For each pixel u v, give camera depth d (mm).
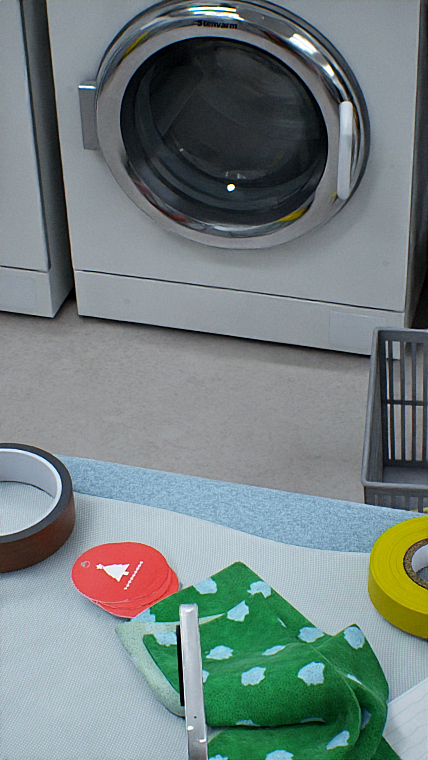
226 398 2370
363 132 2146
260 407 2347
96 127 2250
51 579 813
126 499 870
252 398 2368
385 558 789
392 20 2042
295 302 2405
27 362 2469
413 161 2191
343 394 2369
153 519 852
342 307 2384
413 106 2119
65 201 2521
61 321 2568
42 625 784
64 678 752
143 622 771
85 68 2236
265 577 810
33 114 2312
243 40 2085
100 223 2415
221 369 2436
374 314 2374
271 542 833
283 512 856
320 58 2074
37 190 2386
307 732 700
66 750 711
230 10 2065
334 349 2442
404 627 765
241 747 688
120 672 754
